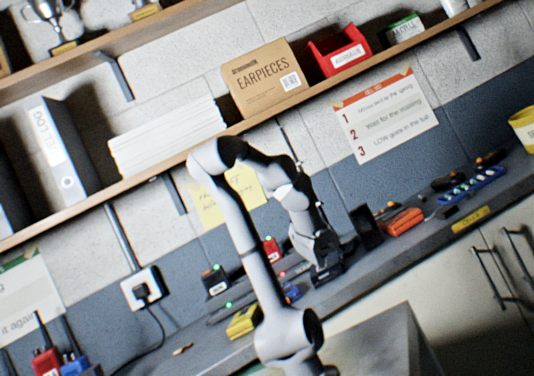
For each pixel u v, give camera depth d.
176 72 1.836
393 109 1.940
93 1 1.830
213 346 1.408
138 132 1.558
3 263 1.648
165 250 1.731
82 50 1.570
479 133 1.982
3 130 1.713
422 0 2.037
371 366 1.029
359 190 1.871
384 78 1.958
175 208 1.758
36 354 1.506
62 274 1.670
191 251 1.744
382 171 1.896
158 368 1.448
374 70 1.957
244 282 1.625
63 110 1.670
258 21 1.915
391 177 1.898
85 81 1.781
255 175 1.818
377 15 1.996
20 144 1.714
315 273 1.467
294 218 1.341
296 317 1.041
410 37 1.839
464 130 1.974
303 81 1.674
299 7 1.950
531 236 1.505
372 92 1.938
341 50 1.687
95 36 1.811
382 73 1.960
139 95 1.802
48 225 1.447
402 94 1.956
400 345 1.051
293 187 1.284
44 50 1.776
